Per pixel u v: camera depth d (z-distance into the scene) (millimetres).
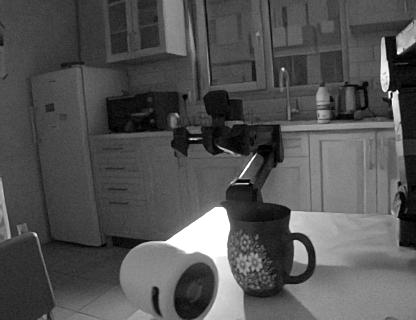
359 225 889
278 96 2601
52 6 2995
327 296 492
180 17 2745
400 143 726
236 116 779
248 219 563
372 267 657
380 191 1865
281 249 483
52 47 3013
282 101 2595
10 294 600
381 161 1802
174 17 2663
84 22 3245
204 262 364
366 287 504
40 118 2773
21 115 2739
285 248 487
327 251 752
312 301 483
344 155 1918
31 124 2828
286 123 2456
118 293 2044
